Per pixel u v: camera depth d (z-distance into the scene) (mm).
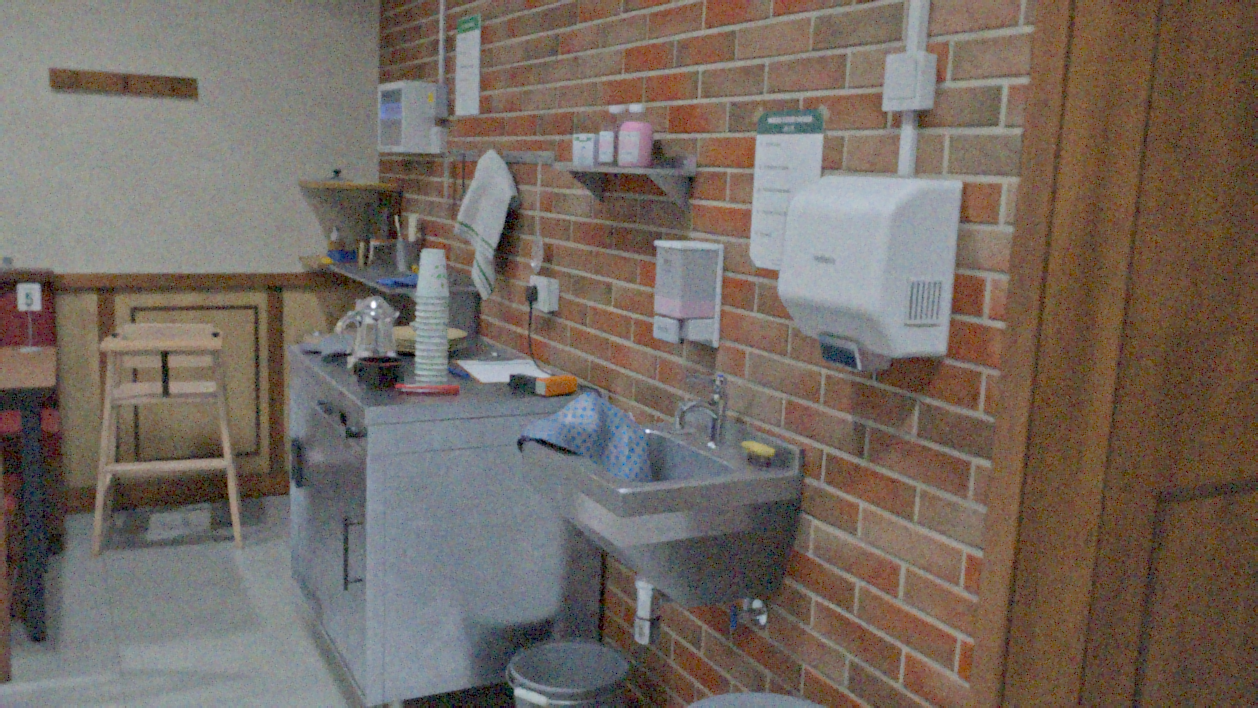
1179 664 1881
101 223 4214
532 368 3055
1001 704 1673
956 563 1749
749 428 2234
